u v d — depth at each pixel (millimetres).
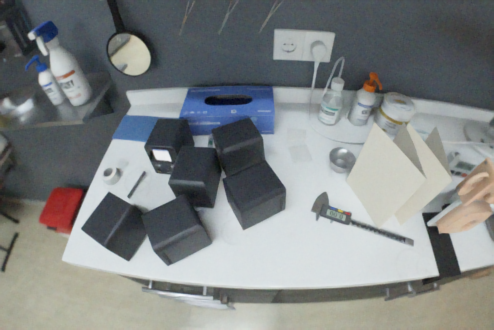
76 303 1060
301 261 408
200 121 558
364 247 418
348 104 668
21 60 523
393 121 555
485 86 558
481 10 382
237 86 615
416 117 652
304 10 468
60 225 969
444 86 589
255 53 567
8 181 1204
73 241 418
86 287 1124
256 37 530
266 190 389
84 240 422
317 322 1056
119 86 644
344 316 1066
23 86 600
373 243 422
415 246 412
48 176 1108
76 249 408
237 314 1090
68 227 991
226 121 560
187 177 405
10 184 1239
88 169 1029
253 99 579
